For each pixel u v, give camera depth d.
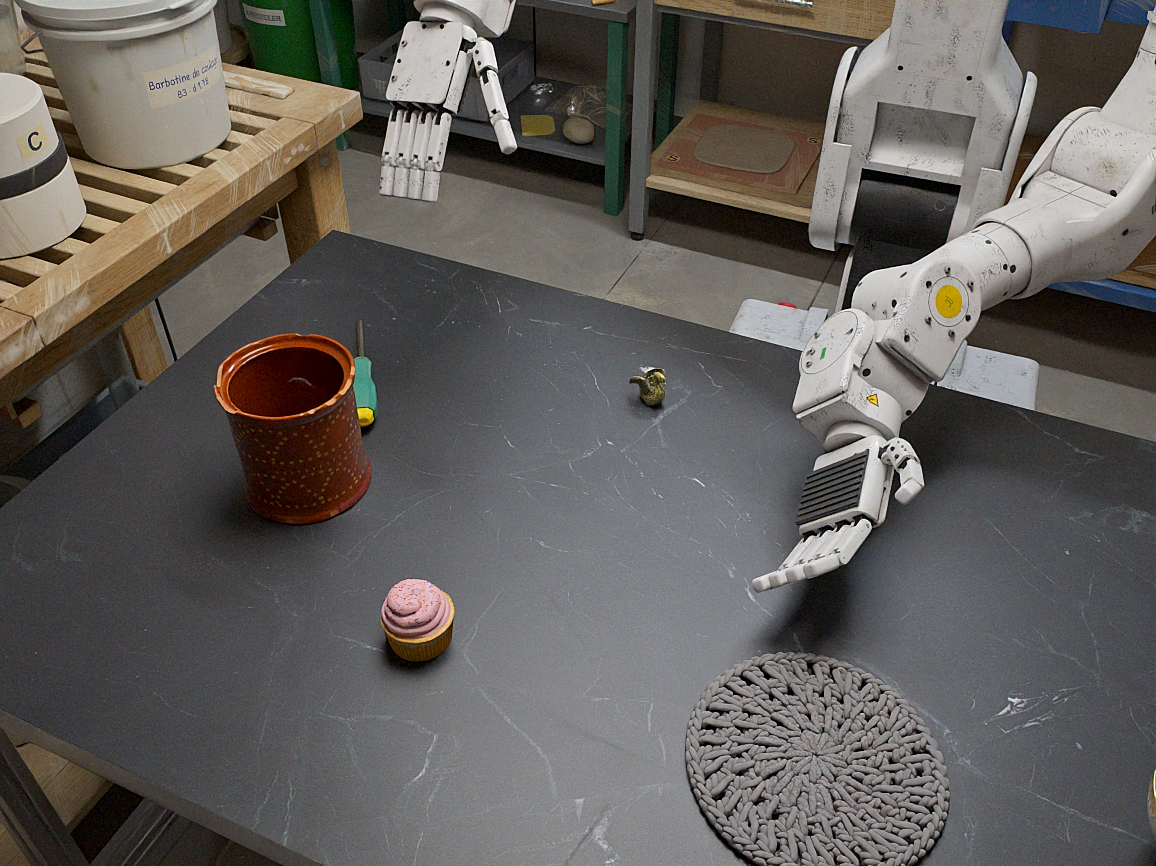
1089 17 1.899
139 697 0.875
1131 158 1.038
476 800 0.806
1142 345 2.444
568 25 3.116
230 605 0.947
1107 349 2.433
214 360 1.211
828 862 0.759
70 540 1.005
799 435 1.114
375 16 3.387
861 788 0.801
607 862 0.770
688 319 2.522
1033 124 2.723
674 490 1.054
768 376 1.188
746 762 0.817
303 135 1.391
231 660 0.902
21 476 1.696
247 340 1.239
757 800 0.802
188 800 0.808
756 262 2.706
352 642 0.916
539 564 0.982
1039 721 0.857
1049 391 2.321
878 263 1.356
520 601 0.950
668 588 0.961
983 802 0.805
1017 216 1.044
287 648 0.912
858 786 0.802
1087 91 2.621
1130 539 1.004
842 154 1.276
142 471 1.075
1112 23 2.508
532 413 1.141
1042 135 2.730
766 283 2.635
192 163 1.356
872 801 0.795
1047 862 0.769
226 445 1.104
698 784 0.804
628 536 1.008
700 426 1.125
